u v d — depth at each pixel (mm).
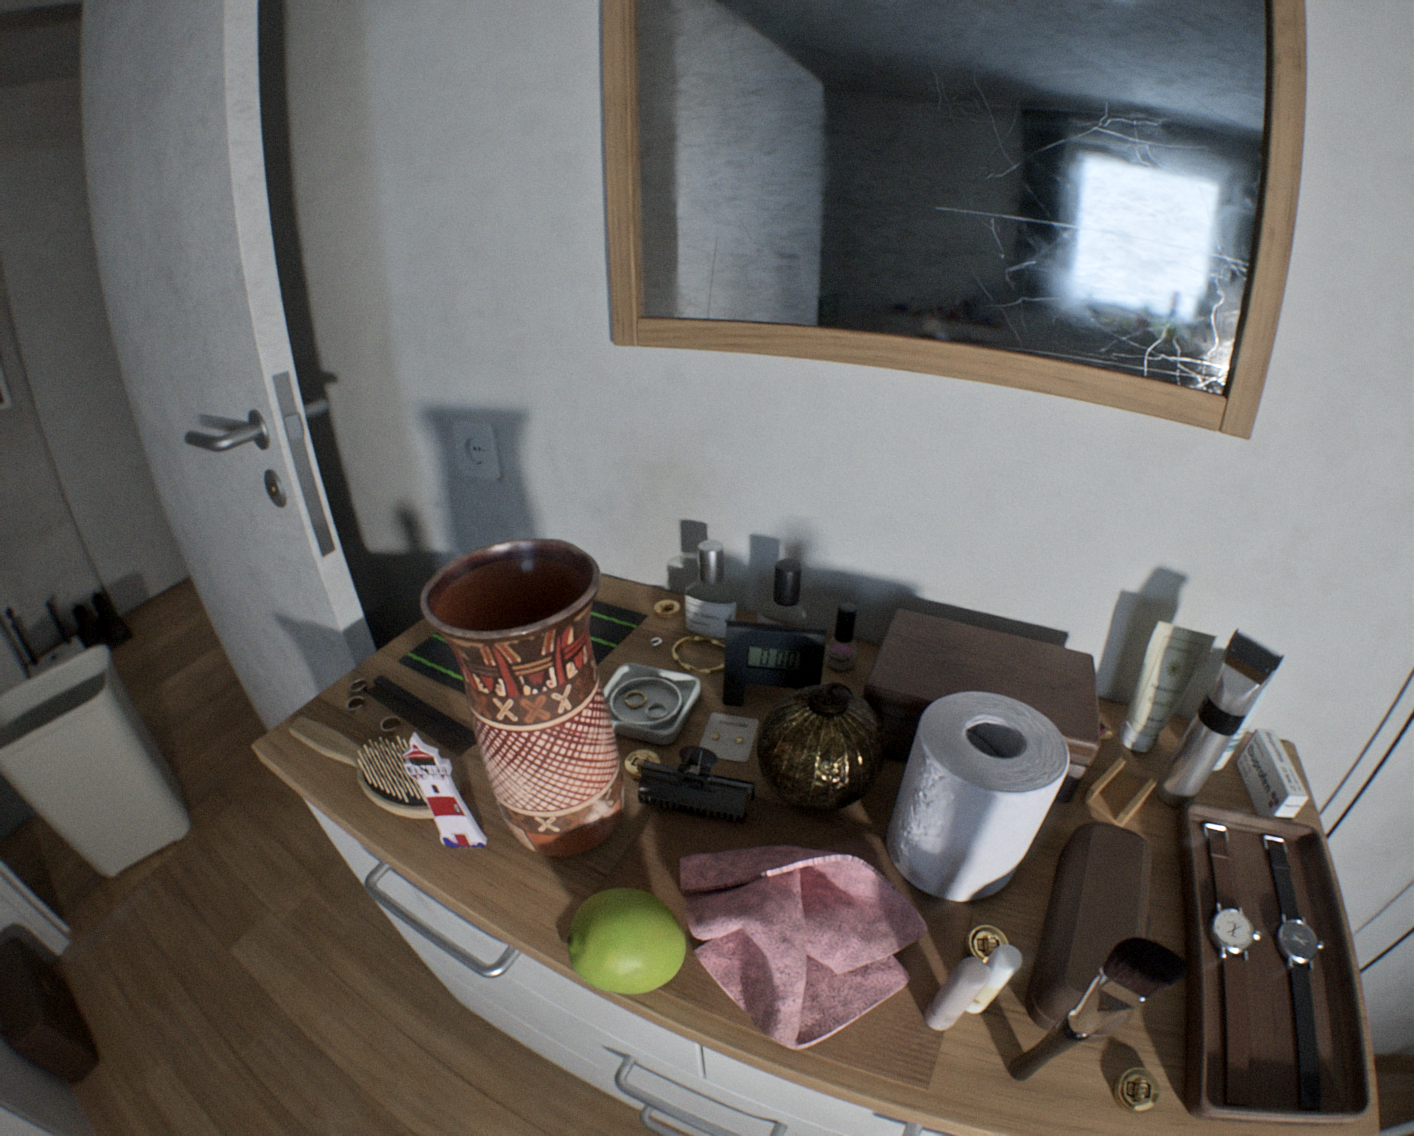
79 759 908
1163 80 291
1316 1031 230
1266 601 443
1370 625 393
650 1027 395
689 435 640
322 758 492
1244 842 381
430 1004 937
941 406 513
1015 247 410
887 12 350
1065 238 389
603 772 386
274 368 550
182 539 1035
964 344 463
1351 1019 219
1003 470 514
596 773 379
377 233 686
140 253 611
